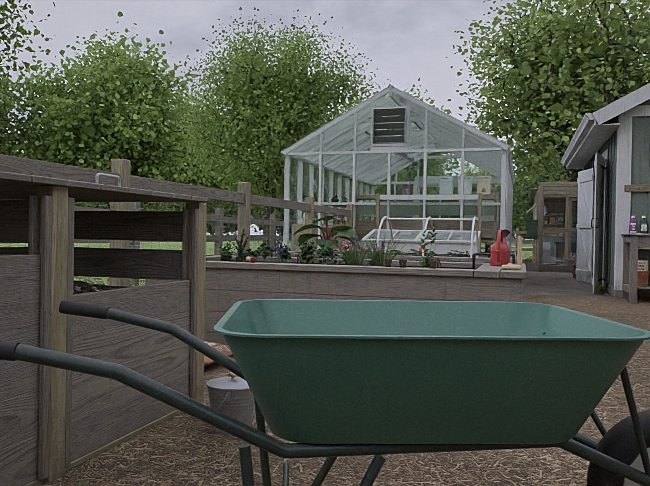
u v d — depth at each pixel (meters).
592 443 1.596
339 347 1.185
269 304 1.777
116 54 48.604
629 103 8.110
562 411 1.265
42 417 1.916
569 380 1.235
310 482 1.989
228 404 2.424
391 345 1.187
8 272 1.802
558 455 2.275
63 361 1.171
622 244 8.334
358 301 1.796
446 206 9.179
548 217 22.135
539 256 14.712
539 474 2.089
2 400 1.791
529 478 2.053
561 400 1.254
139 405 2.439
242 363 1.231
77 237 3.038
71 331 2.028
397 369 1.210
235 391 2.417
